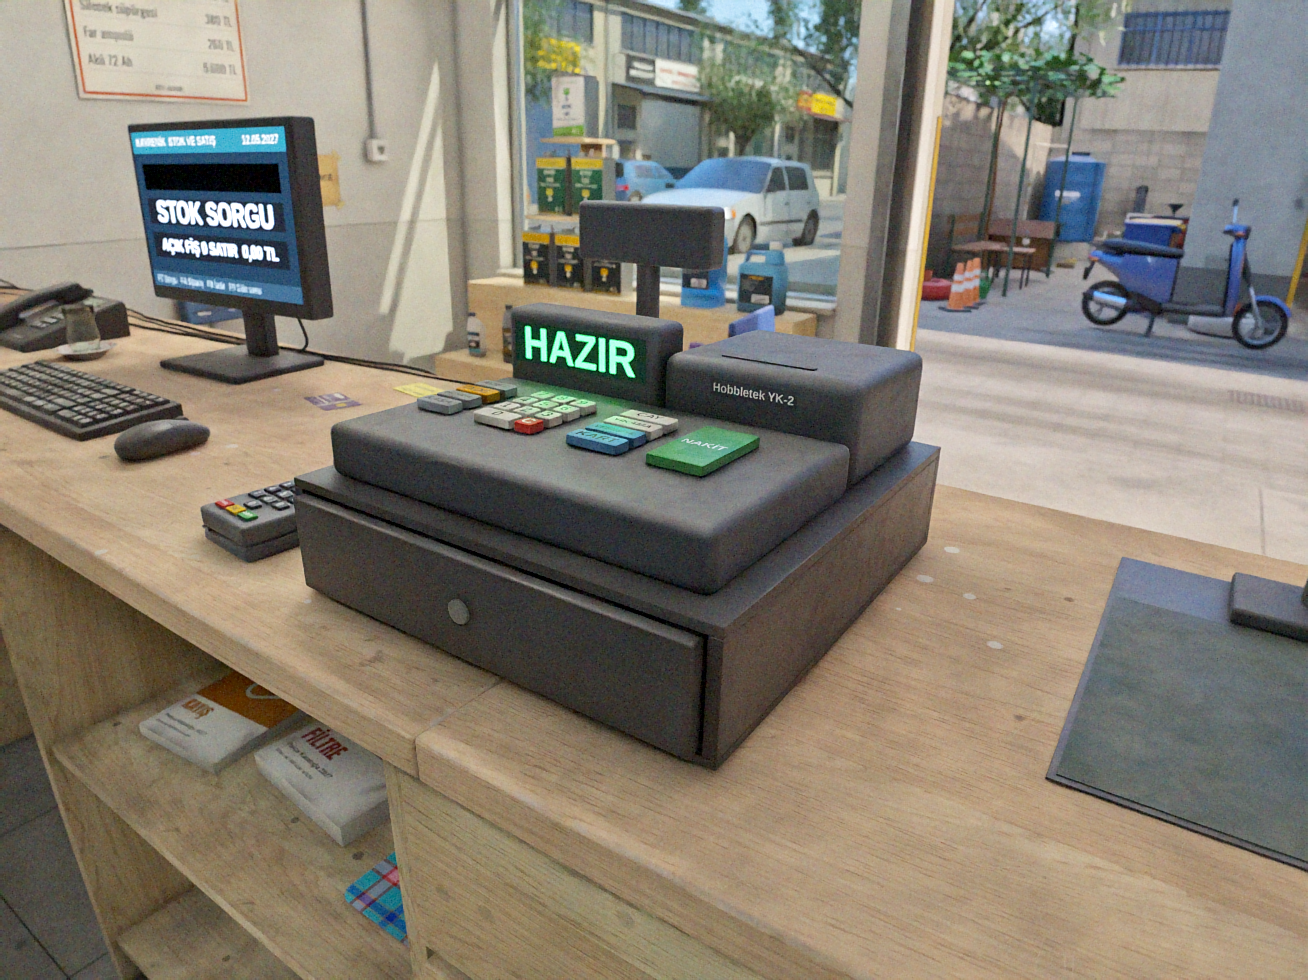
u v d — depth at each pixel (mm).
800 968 378
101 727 1179
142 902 1305
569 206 3402
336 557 613
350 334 3618
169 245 1378
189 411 1144
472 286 3733
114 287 2776
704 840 433
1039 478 3704
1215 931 380
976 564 750
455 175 3896
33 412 1085
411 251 3788
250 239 1261
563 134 3283
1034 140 13685
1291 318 8734
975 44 12666
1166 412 4850
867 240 2956
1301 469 3931
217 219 1289
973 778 482
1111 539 809
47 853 1552
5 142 2414
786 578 500
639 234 768
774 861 421
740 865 418
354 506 600
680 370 673
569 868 481
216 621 625
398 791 586
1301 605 653
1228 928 381
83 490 863
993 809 458
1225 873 414
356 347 3659
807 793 468
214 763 1093
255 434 1054
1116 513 3335
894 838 437
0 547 1034
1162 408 4934
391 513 577
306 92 3188
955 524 835
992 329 7324
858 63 2791
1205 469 3889
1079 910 393
